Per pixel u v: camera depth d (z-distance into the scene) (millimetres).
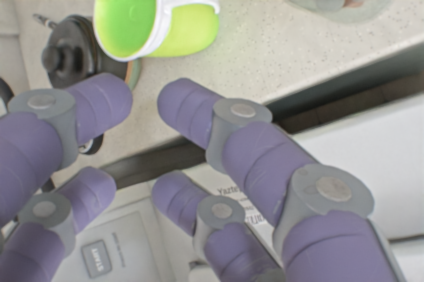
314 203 79
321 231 73
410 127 260
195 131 118
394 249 262
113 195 149
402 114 262
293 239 78
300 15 312
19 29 591
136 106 447
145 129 443
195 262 395
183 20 300
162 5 275
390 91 1084
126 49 303
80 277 360
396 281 64
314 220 77
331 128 298
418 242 256
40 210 123
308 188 84
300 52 317
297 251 75
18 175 81
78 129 107
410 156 263
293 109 853
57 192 134
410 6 260
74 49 383
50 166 93
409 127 261
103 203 143
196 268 383
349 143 289
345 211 78
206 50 375
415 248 251
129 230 406
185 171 400
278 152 96
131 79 421
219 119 109
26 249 108
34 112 96
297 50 318
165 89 126
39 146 89
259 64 342
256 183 95
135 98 446
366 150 282
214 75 373
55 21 527
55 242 117
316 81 318
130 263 397
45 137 92
